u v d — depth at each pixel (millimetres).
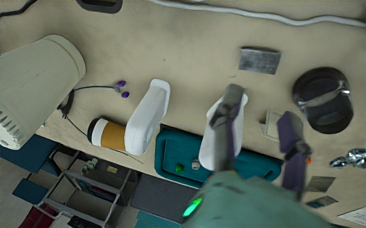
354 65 214
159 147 419
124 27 266
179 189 681
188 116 362
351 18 182
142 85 337
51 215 1754
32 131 250
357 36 192
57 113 486
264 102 294
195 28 242
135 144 260
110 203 2031
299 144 110
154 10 238
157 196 655
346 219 483
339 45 204
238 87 139
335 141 306
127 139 259
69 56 298
